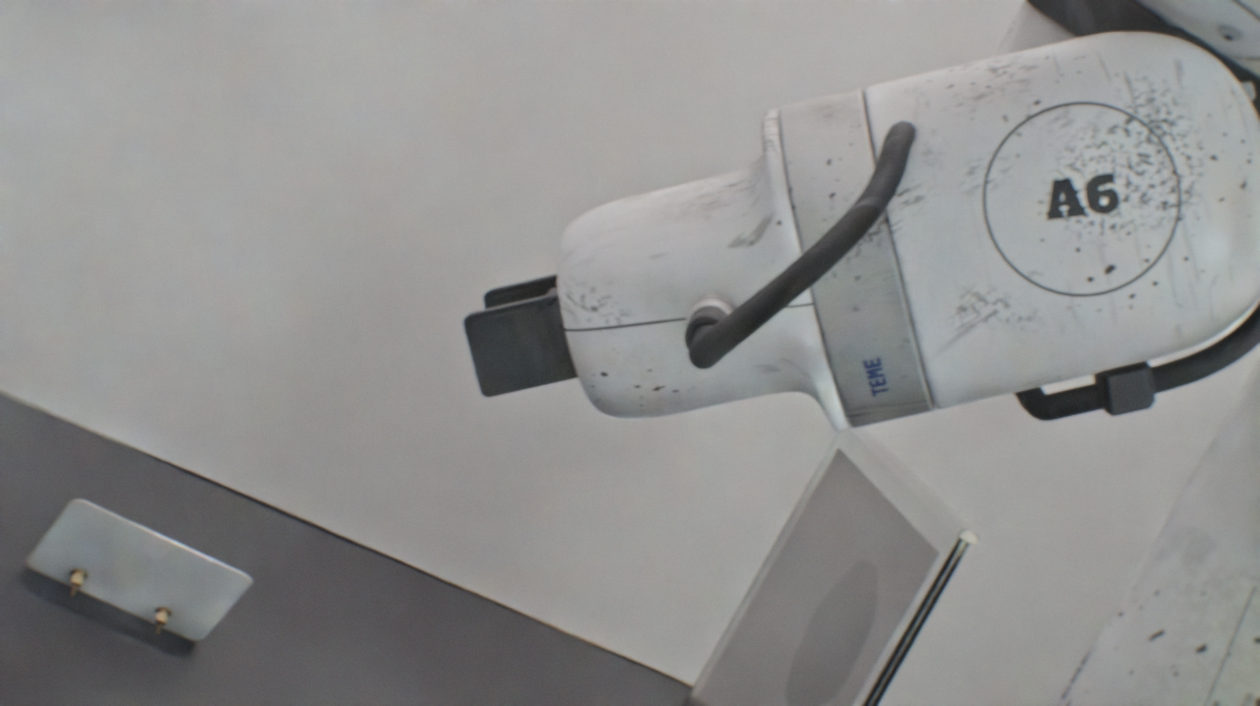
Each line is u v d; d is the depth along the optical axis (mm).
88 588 786
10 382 965
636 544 1081
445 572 1053
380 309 1010
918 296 623
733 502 1093
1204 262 618
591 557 1075
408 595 999
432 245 1010
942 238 620
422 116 994
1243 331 645
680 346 631
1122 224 615
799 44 1043
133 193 961
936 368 633
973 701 1168
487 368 654
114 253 965
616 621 1088
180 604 788
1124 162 615
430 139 997
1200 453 1174
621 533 1077
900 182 612
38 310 961
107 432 984
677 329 630
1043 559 1159
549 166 1019
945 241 620
